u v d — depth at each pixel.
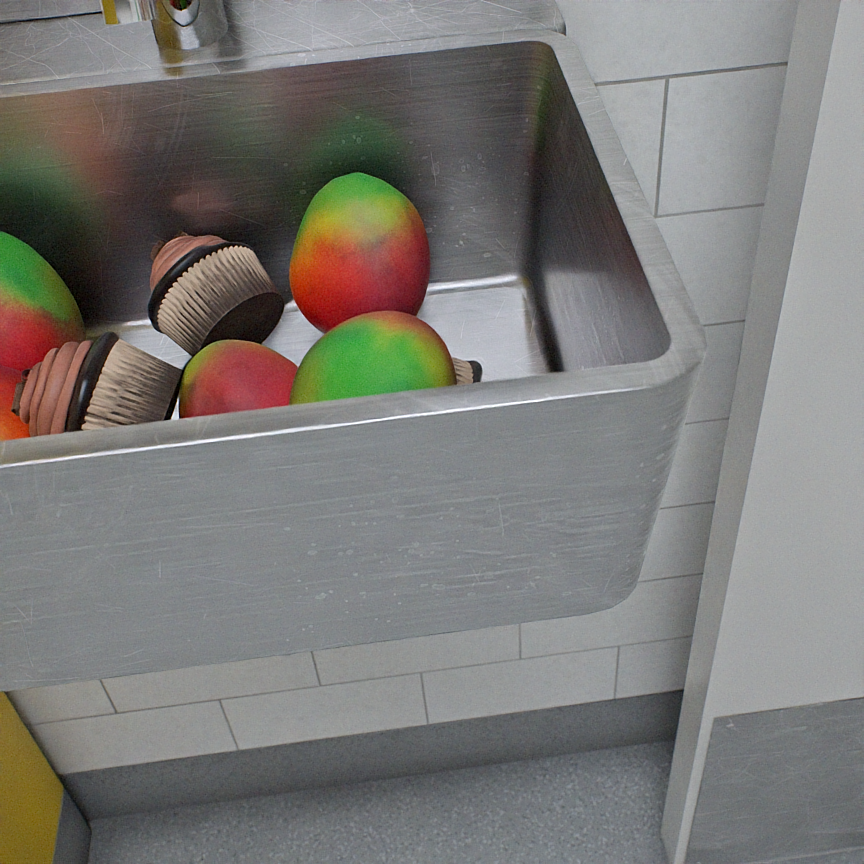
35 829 1.017
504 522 0.389
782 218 0.574
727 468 0.729
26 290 0.507
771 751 0.934
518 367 0.555
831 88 0.503
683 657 1.100
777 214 0.581
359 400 0.346
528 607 0.435
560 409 0.347
